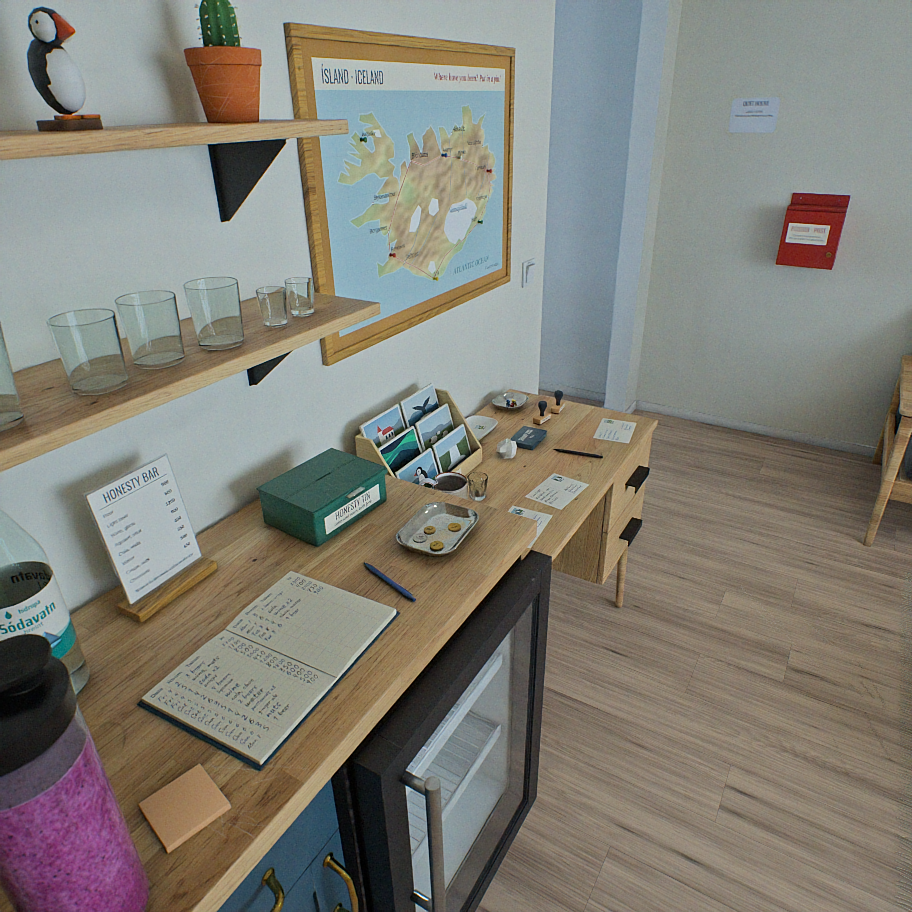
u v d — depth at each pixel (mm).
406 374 1781
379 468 1328
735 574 2566
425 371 1860
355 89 1354
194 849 734
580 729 1946
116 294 1032
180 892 694
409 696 989
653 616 2365
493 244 1999
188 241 1120
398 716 957
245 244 1223
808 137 2972
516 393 2218
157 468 1081
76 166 937
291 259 1330
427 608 1079
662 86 3039
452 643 1084
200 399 1218
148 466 1067
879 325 3132
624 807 1729
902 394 2574
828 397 3378
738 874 1574
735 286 3388
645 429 2013
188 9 1023
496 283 2062
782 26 2856
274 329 1083
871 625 2309
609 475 1771
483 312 2071
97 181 967
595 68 3302
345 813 972
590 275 3756
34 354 948
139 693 930
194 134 864
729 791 1764
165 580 1125
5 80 838
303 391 1450
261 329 1084
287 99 1228
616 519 1948
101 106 947
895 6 2645
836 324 3223
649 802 1740
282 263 1312
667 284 3558
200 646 1010
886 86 2761
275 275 1303
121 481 1029
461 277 1885
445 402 1819
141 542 1069
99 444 1066
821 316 3243
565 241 3749
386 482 1437
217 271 1184
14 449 723
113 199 993
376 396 1687
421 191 1628
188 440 1216
